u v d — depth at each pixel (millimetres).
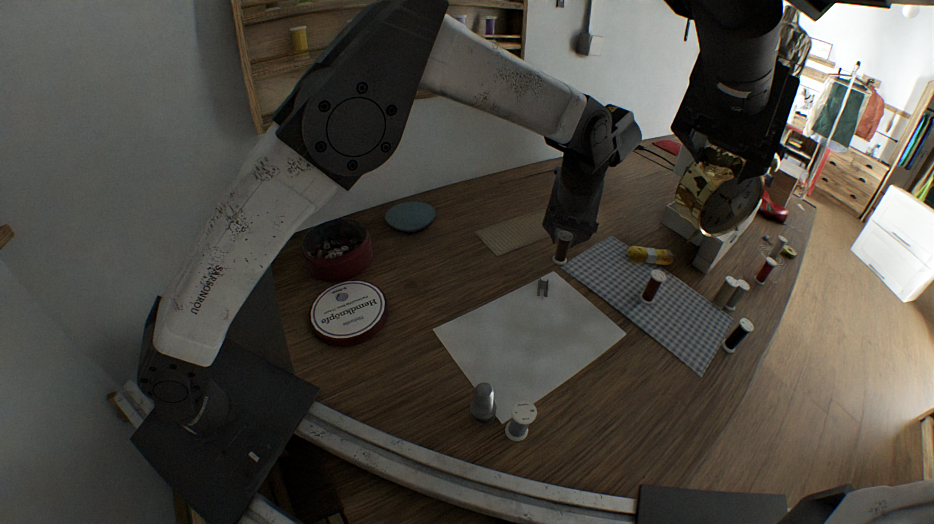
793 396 985
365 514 267
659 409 353
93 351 462
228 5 350
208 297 200
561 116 284
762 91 157
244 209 185
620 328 459
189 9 318
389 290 522
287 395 323
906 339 1059
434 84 204
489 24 574
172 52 339
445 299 509
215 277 196
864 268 1681
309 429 300
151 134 384
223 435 265
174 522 476
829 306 1383
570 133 298
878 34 1627
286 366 840
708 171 274
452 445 333
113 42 270
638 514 225
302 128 167
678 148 1133
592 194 410
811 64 2546
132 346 527
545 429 346
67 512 230
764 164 193
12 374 238
